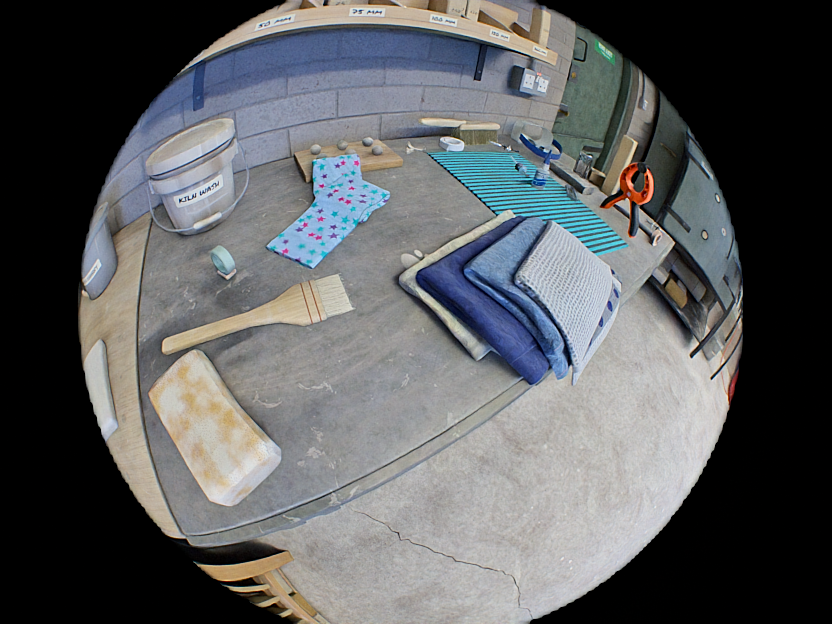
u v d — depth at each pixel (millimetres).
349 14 260
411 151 629
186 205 336
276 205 448
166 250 362
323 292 331
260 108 446
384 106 595
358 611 614
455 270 333
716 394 1315
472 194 532
